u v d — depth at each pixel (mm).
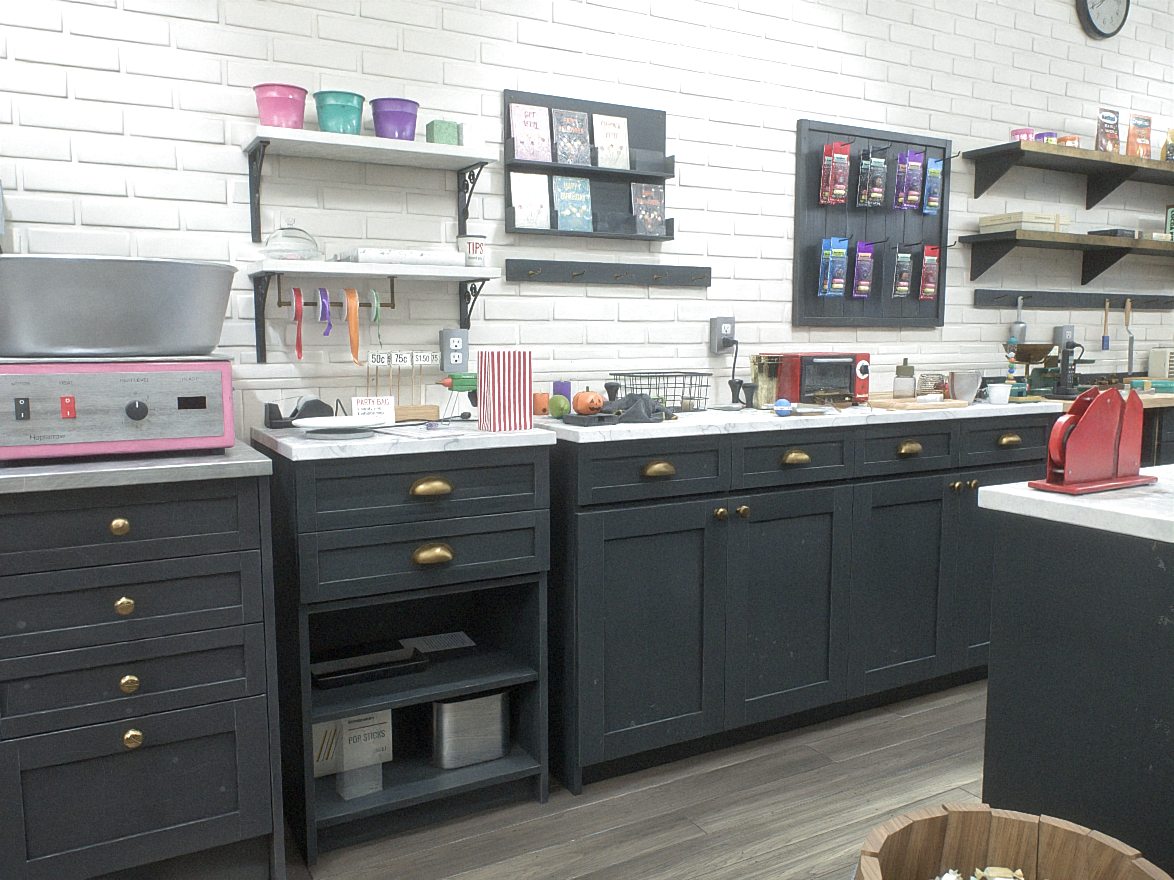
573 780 2342
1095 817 1258
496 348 2615
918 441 2792
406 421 2398
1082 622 1258
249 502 1797
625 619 2346
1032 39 3552
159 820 1784
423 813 2195
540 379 2681
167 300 1734
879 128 3216
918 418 2742
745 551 2502
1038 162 3502
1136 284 4022
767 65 2961
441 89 2460
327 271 2166
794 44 3009
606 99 2697
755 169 2981
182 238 2196
